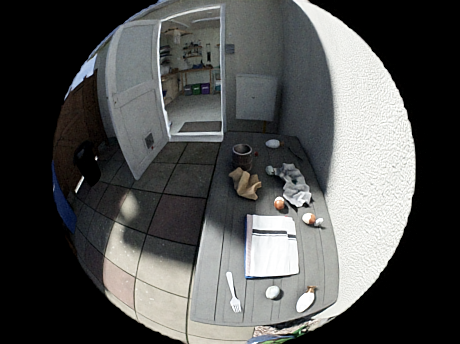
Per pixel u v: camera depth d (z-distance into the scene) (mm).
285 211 568
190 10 751
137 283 613
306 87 837
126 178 1475
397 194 152
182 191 1368
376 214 251
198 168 1616
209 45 3369
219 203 605
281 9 673
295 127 1150
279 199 567
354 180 418
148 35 836
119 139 1082
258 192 648
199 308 270
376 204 263
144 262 790
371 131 301
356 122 388
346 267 309
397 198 148
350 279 233
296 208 578
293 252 423
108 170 1577
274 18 841
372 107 265
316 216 536
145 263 785
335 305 181
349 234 382
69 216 603
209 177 1513
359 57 201
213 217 554
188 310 539
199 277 370
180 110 3113
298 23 561
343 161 505
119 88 887
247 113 1526
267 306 276
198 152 1841
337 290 243
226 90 1581
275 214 564
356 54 208
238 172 679
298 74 936
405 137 98
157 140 1771
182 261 860
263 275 359
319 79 628
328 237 451
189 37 3094
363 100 309
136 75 1052
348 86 381
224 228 522
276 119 1776
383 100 183
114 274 574
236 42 1161
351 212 407
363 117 336
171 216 1152
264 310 264
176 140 2068
